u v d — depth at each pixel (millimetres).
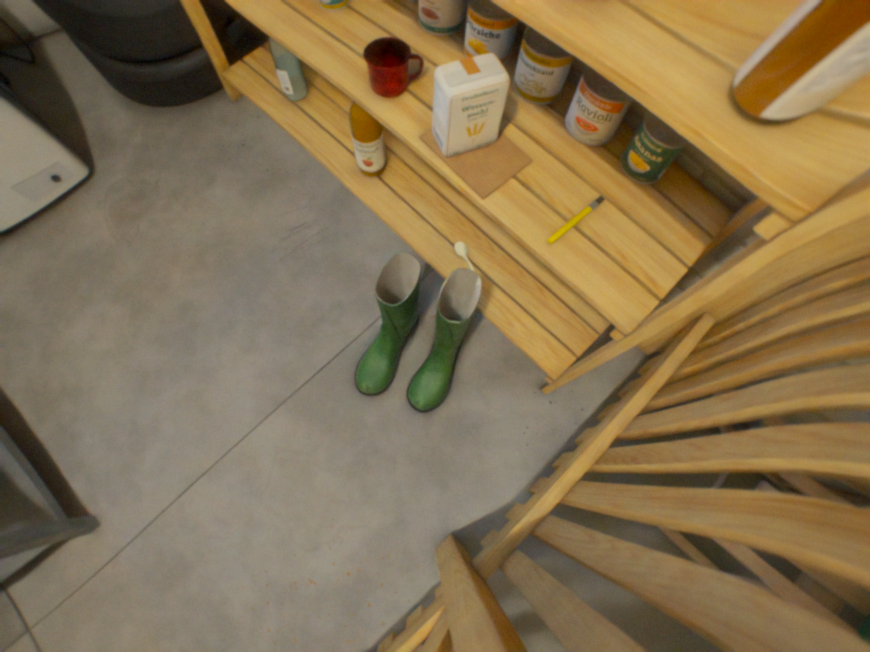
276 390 1284
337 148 1338
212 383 1291
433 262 1235
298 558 1164
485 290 1211
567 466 911
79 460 1232
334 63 900
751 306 868
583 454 900
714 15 434
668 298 1150
